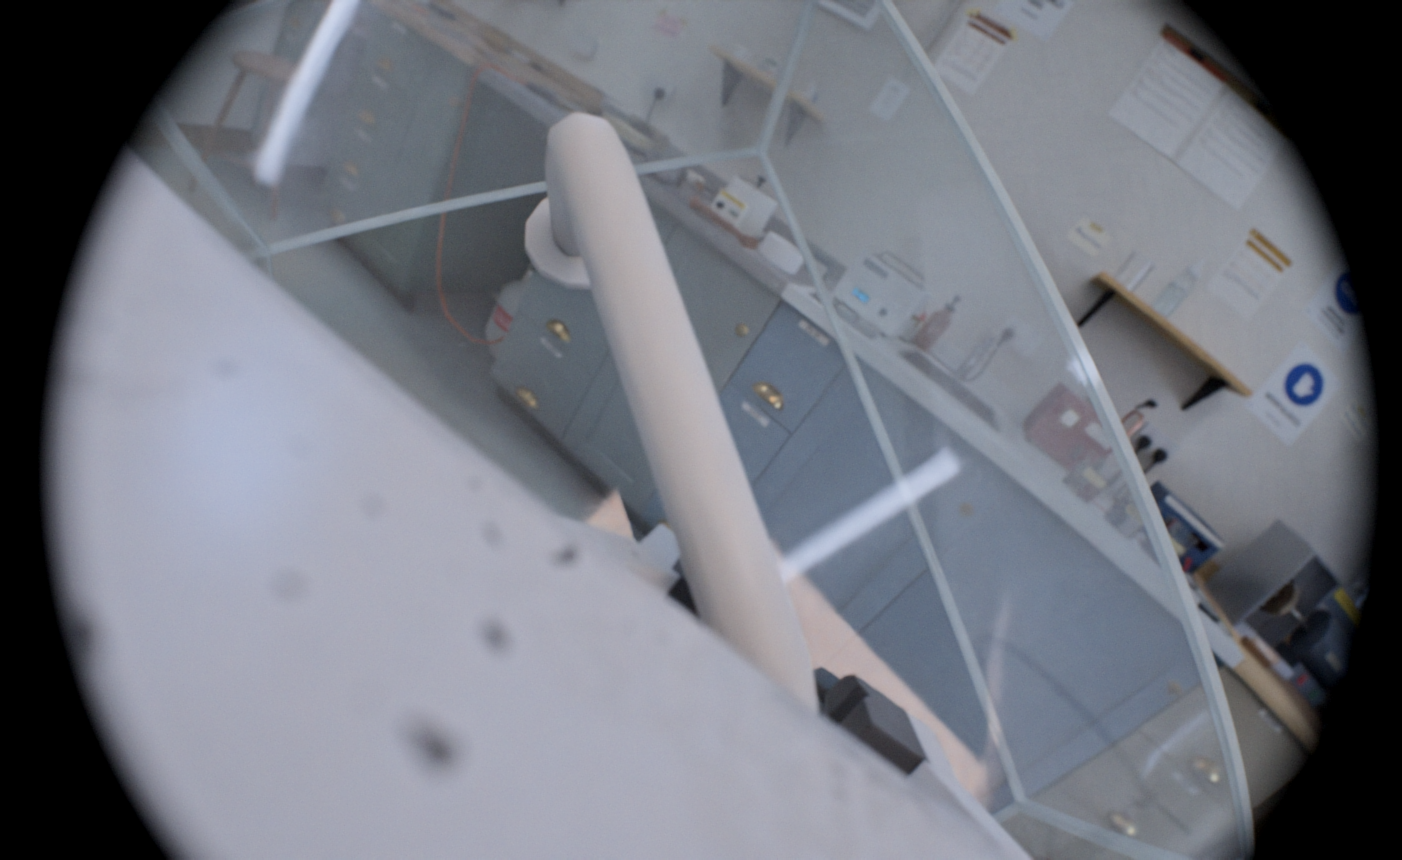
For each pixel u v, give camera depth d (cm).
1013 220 11.8
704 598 5.9
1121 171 145.9
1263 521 147.9
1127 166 144.9
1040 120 151.9
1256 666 108.8
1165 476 158.3
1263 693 106.4
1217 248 139.4
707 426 6.1
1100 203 150.4
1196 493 155.2
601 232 6.5
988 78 154.9
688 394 6.1
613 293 6.4
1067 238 155.9
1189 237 142.1
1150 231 146.3
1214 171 134.8
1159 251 146.5
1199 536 135.9
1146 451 157.2
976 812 6.2
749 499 6.1
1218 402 147.8
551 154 7.2
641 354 6.2
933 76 12.6
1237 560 140.6
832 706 8.2
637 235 6.5
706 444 6.0
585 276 9.6
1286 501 143.9
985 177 12.1
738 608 5.7
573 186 6.7
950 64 158.2
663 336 6.2
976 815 6.1
